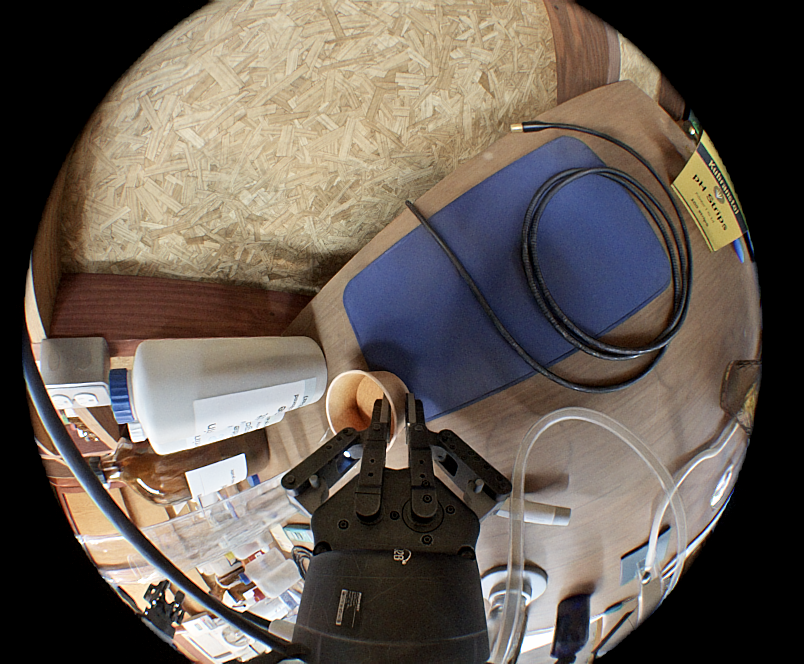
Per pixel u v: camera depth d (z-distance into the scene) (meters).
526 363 0.154
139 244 0.130
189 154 0.105
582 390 0.129
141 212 0.108
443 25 0.078
